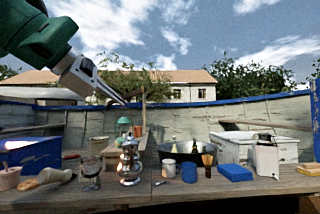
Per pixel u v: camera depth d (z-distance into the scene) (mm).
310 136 1764
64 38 178
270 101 2041
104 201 518
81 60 272
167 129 2152
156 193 539
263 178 641
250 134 1128
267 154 648
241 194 551
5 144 931
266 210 1313
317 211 1074
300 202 1197
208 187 574
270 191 559
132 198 525
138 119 2161
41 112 2062
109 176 697
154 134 2119
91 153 1408
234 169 667
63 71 233
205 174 667
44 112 2068
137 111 2205
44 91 3726
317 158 808
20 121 1825
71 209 674
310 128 902
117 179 663
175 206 785
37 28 186
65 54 224
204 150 985
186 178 612
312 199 1124
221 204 819
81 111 2131
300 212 1199
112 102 1864
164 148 1149
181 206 791
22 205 500
